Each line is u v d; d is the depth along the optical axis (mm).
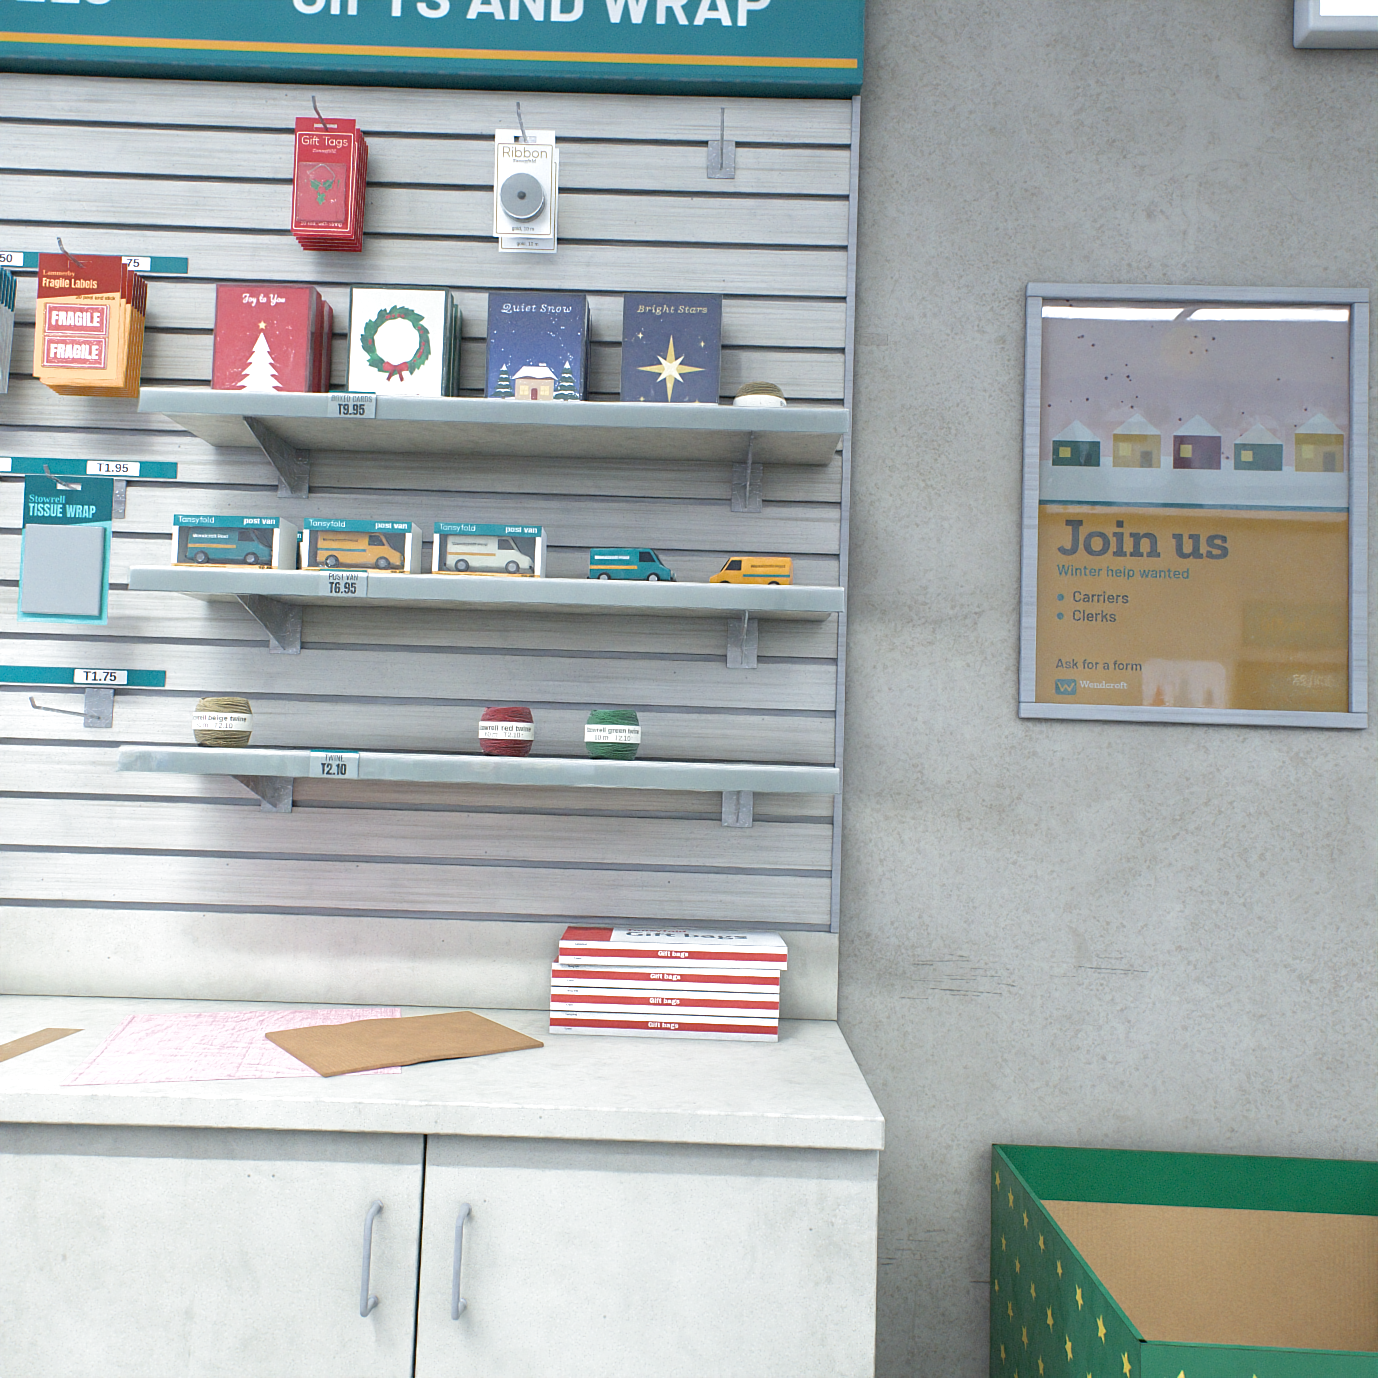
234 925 1689
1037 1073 1682
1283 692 1710
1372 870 1694
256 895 1691
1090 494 1731
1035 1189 1647
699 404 1621
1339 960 1687
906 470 1737
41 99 1765
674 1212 1243
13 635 1729
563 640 1708
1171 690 1712
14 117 1765
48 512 1609
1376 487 1727
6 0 1742
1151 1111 1678
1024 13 1776
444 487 1724
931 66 1772
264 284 1652
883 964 1694
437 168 1752
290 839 1696
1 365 1674
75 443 1734
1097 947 1692
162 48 1735
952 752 1711
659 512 1718
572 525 1718
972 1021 1688
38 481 1611
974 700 1715
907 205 1760
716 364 1624
